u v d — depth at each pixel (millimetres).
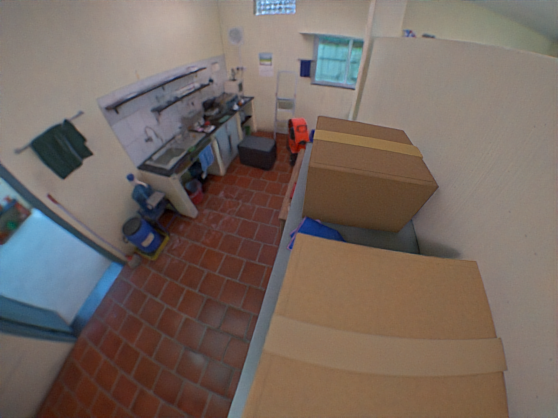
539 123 131
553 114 110
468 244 236
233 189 2706
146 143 1873
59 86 834
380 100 909
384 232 416
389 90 774
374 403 85
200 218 2280
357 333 133
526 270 123
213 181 2829
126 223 1594
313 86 3141
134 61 1444
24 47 510
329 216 420
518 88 159
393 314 143
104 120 1304
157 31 1577
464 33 1792
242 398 175
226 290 1614
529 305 103
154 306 1389
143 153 1854
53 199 904
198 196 2417
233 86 3136
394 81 712
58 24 662
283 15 2393
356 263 189
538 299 95
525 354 80
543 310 85
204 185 2755
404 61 604
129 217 1746
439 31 1923
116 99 1372
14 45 446
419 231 403
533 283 108
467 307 133
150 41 1542
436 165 379
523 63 144
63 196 1003
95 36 974
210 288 1614
